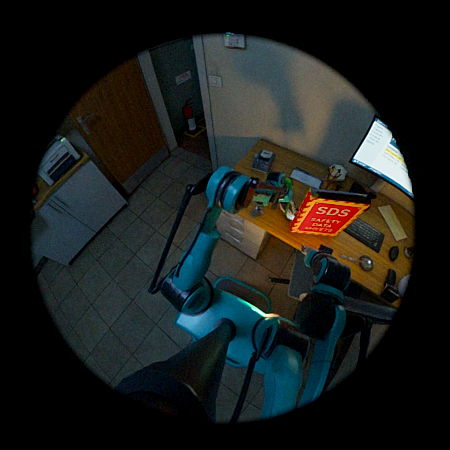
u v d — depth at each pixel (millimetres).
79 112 1194
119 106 1490
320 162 1172
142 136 1896
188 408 64
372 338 950
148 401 58
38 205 1146
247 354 582
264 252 1663
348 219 747
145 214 1978
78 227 1606
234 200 382
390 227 893
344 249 870
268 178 734
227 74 1064
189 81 2240
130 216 1982
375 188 1011
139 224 1920
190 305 511
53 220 1346
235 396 1137
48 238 1365
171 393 68
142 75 1536
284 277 1539
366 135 734
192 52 1968
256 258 1608
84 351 1316
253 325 627
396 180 773
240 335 614
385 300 731
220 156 1814
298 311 363
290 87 909
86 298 1559
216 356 162
